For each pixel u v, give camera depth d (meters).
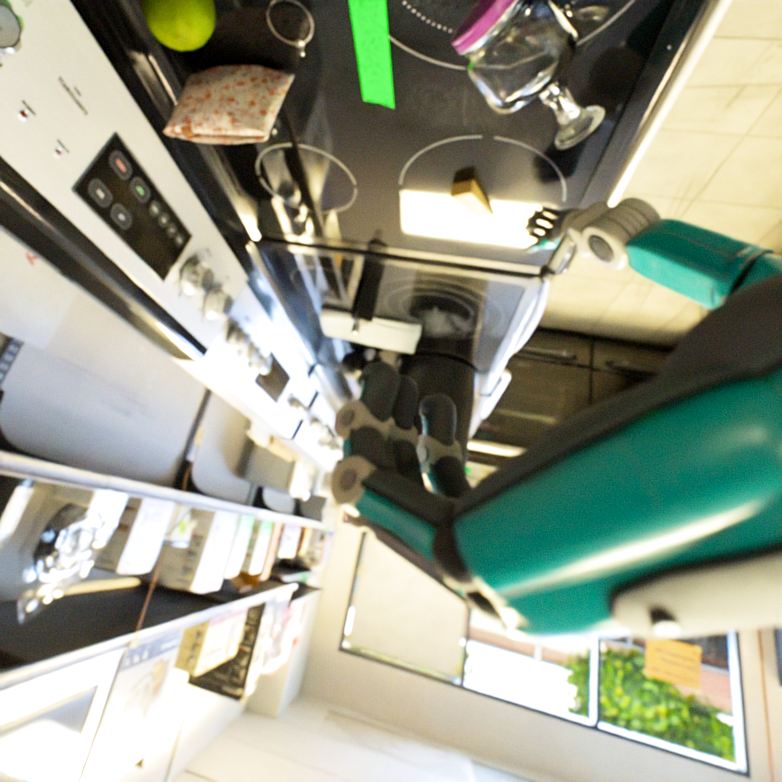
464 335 1.174
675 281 0.463
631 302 2.606
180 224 0.695
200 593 2.115
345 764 3.502
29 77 0.442
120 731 1.383
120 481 1.196
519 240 0.787
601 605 0.061
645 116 0.532
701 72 1.420
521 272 0.881
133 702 1.426
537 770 4.215
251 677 2.534
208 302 0.809
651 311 2.640
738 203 1.827
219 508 1.795
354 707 4.560
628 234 0.502
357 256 0.949
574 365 3.016
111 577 1.964
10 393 1.378
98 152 0.533
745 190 1.765
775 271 0.386
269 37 0.555
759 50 1.329
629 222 0.504
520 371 2.944
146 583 2.158
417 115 0.606
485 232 0.788
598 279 2.484
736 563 0.052
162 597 1.975
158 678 1.555
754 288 0.059
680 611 0.057
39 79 0.451
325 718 4.252
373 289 1.016
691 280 0.444
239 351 1.030
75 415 1.636
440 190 0.722
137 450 2.007
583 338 2.979
